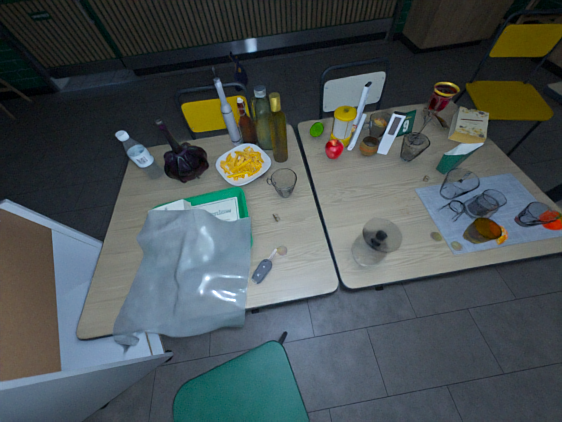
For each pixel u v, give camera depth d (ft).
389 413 3.219
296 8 8.119
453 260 1.973
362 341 3.718
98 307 1.967
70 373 1.878
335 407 3.295
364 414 3.232
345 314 3.955
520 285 4.011
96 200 5.805
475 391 3.283
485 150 2.643
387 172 2.566
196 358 3.751
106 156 6.725
